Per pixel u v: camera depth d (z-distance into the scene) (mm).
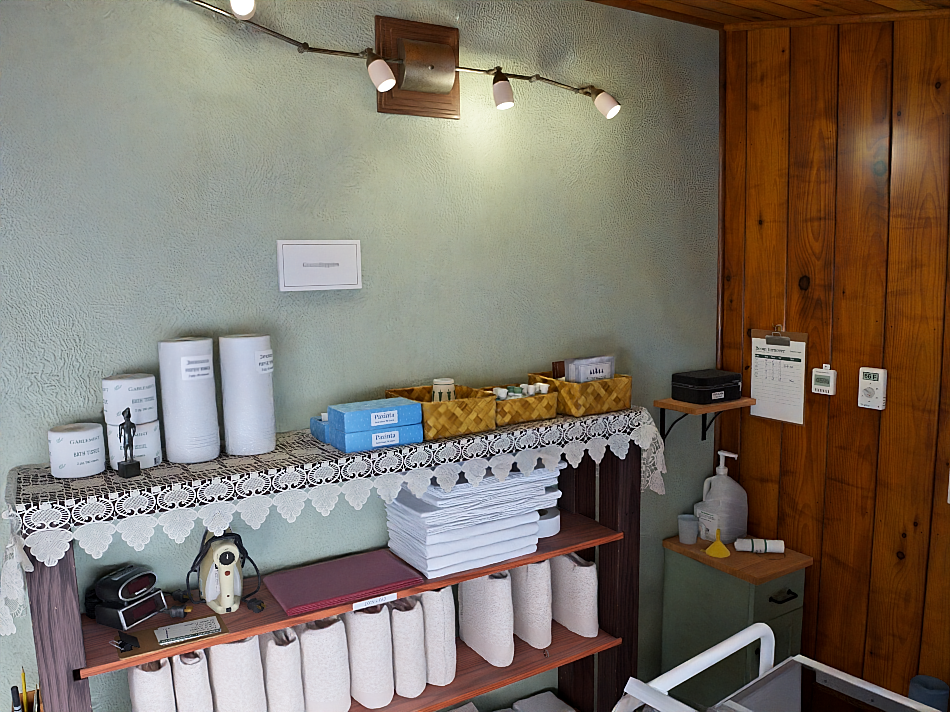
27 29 1562
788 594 2448
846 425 2360
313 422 1917
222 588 1682
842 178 2300
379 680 1878
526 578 2186
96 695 1766
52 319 1647
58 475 1564
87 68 1631
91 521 1438
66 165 1631
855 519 2355
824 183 2356
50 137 1608
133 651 1533
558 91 2299
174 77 1728
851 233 2291
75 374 1682
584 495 2372
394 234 2061
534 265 2314
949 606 2109
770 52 2480
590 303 2444
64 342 1663
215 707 1734
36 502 1405
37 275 1623
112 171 1681
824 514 2453
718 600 2484
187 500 1543
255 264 1872
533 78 2158
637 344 2570
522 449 1962
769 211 2544
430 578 1897
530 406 2050
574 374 2145
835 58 2281
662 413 2657
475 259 2203
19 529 1377
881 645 2302
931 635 2160
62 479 1565
